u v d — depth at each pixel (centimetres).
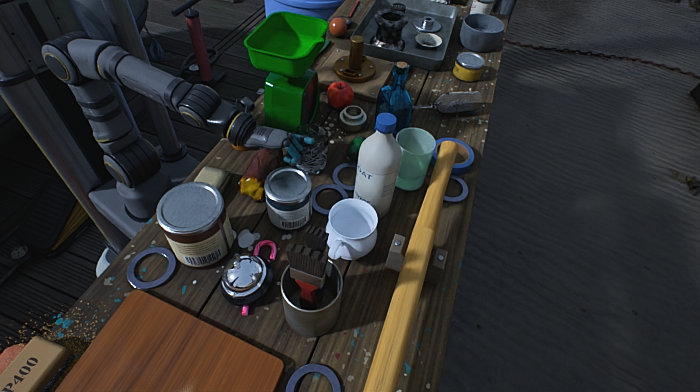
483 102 108.9
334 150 92.6
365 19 130.8
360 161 69.8
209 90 69.9
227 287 63.8
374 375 51.4
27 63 82.1
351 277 70.7
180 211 63.7
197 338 60.7
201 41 217.5
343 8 143.1
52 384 56.2
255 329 63.5
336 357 61.3
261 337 62.7
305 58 76.0
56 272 153.9
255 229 76.5
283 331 63.6
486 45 124.9
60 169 100.8
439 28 134.3
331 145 93.7
